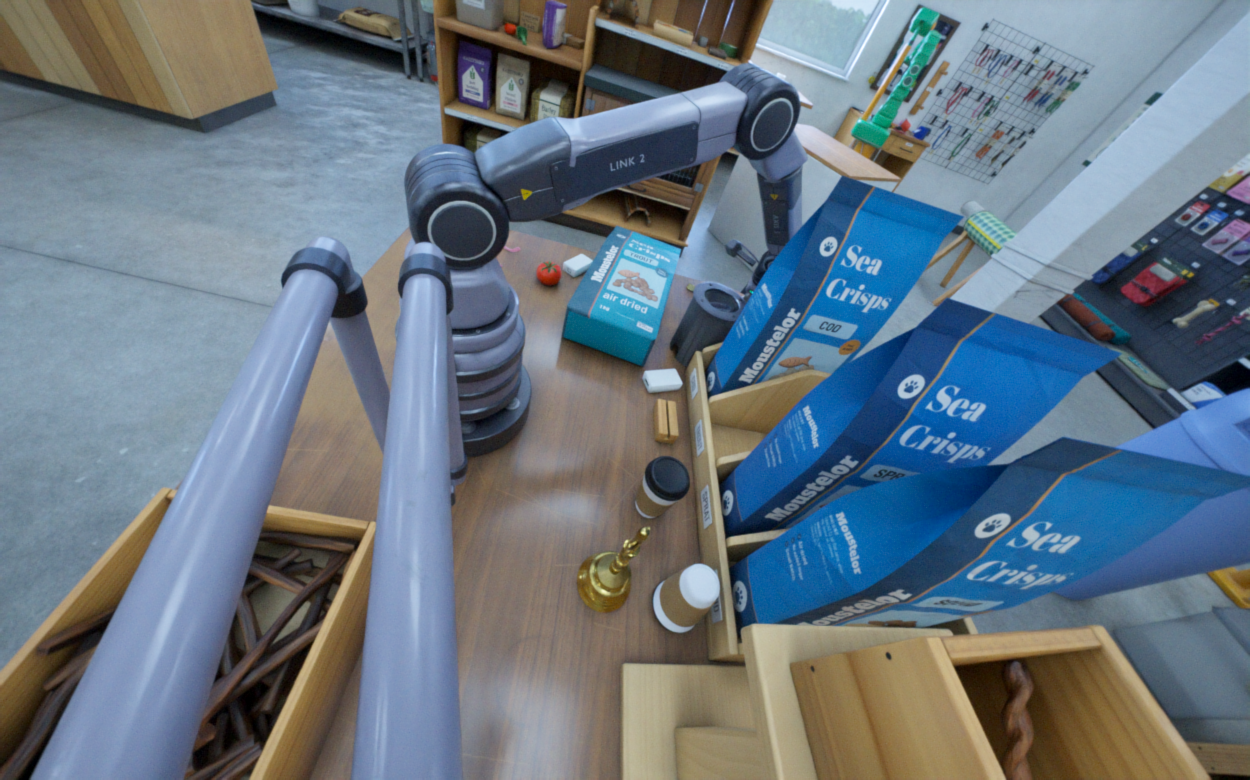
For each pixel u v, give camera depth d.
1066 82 3.668
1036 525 0.264
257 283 1.577
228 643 0.339
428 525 0.093
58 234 1.480
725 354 0.702
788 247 0.563
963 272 3.938
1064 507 0.256
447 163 0.366
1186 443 1.248
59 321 1.260
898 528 0.323
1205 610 1.732
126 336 1.288
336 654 0.356
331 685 0.357
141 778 0.056
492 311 0.463
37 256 1.394
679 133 0.404
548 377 0.732
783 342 0.610
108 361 1.219
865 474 0.416
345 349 0.217
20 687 0.276
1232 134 0.824
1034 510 0.255
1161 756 0.151
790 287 0.545
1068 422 2.525
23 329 1.212
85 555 0.910
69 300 1.317
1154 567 1.328
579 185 0.401
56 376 1.149
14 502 0.936
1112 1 3.237
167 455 1.095
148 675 0.063
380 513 0.095
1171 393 2.761
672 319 0.943
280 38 3.412
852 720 0.179
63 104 2.021
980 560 0.285
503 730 0.403
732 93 0.414
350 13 3.296
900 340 0.342
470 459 0.590
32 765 0.292
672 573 0.556
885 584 0.312
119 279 1.422
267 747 0.281
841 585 0.346
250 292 1.539
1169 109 0.887
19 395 1.090
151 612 0.068
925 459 0.396
